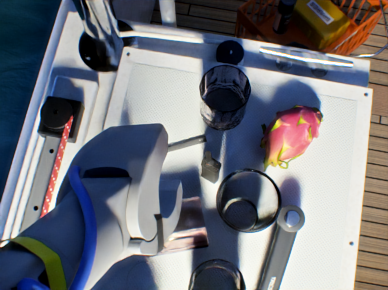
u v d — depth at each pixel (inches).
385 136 68.81
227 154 33.92
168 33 38.61
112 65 37.55
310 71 37.52
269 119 34.59
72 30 38.82
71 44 38.47
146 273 31.74
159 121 34.67
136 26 38.83
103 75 37.67
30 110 44.57
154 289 31.45
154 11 74.98
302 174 33.44
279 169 33.56
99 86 37.42
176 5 75.22
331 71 37.49
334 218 32.56
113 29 34.60
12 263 11.74
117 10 54.27
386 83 71.09
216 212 32.80
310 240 32.18
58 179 34.20
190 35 38.53
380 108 70.00
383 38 73.17
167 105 35.00
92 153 18.10
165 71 35.75
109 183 16.58
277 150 31.55
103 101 37.06
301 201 32.92
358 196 33.00
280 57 36.16
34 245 12.73
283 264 30.18
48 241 13.34
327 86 35.29
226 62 36.57
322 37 69.61
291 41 72.98
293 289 31.31
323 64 35.90
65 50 38.33
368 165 67.66
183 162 33.80
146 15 70.29
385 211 65.81
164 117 34.75
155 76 35.65
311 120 31.70
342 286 31.35
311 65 37.66
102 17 32.40
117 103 35.15
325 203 32.85
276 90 35.21
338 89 35.21
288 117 31.54
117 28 35.26
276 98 35.03
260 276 31.58
